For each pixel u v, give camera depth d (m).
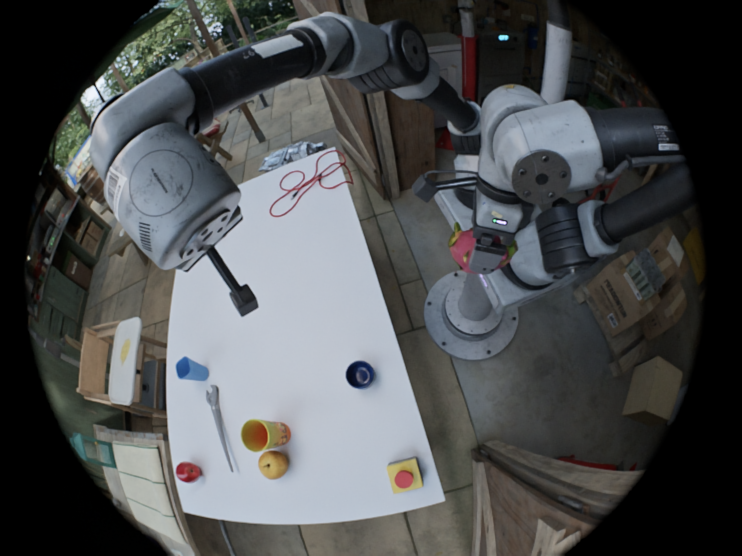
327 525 1.023
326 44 0.214
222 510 0.517
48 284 1.655
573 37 1.562
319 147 2.286
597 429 0.946
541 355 1.239
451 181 0.308
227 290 0.886
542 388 1.156
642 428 0.803
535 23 1.655
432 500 0.475
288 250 0.912
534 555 0.215
